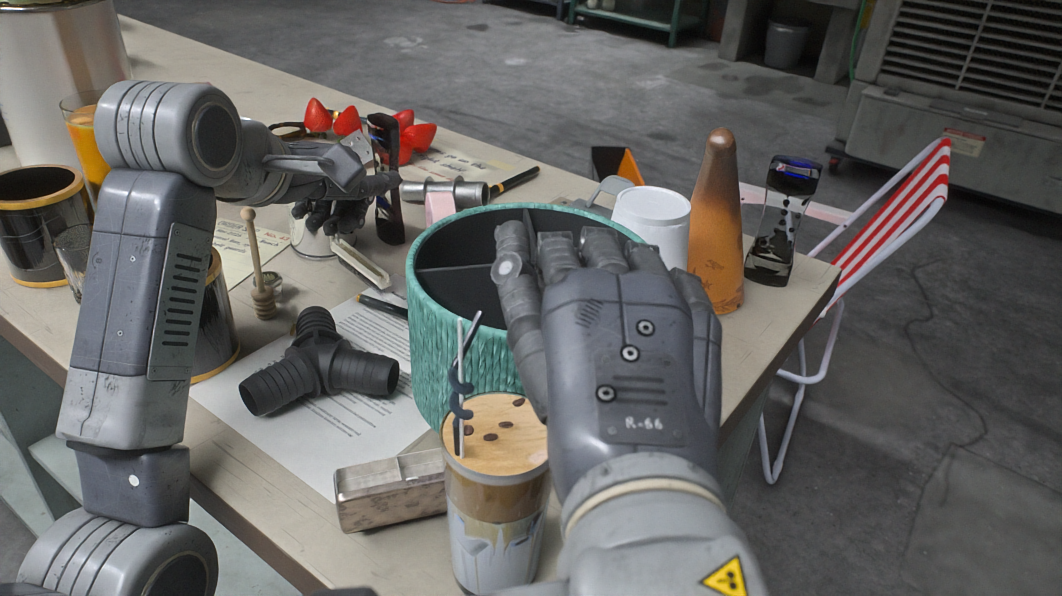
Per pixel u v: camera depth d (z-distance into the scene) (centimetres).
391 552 47.2
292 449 54.0
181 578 46.7
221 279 58.2
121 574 43.4
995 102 283.3
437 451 52.9
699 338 30.0
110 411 43.6
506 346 44.8
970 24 280.3
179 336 46.5
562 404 27.6
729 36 461.4
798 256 81.9
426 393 51.8
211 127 45.8
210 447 53.8
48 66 68.7
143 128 44.3
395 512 46.2
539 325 31.5
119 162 46.0
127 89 45.5
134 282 44.1
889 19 292.3
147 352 44.2
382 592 44.8
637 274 30.8
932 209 125.6
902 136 295.5
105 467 45.9
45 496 116.0
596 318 29.0
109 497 46.5
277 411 57.2
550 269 31.7
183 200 45.4
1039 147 269.1
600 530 22.7
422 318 48.0
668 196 61.7
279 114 109.0
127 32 139.7
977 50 282.7
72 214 67.5
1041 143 268.1
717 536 22.1
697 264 69.4
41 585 44.4
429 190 85.0
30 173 70.1
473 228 58.1
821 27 474.6
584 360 28.0
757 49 492.3
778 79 440.6
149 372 44.3
